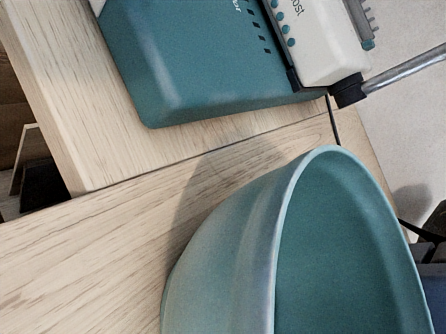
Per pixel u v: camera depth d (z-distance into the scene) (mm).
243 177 231
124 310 130
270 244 62
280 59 257
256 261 62
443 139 549
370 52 584
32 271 109
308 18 227
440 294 171
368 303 165
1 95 452
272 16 245
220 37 187
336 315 173
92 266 125
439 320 171
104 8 147
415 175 603
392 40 552
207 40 174
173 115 150
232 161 226
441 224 518
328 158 119
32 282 107
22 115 531
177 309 86
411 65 273
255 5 252
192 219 177
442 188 577
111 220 138
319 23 223
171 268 155
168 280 146
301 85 256
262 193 85
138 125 167
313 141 373
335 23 237
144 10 139
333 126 450
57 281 114
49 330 107
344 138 489
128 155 156
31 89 143
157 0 149
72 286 117
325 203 163
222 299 68
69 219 124
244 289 61
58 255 117
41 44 138
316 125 401
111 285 129
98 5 148
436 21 498
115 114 158
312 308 181
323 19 221
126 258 138
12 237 107
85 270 123
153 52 137
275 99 245
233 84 181
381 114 609
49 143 152
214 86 164
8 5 131
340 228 171
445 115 534
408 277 153
